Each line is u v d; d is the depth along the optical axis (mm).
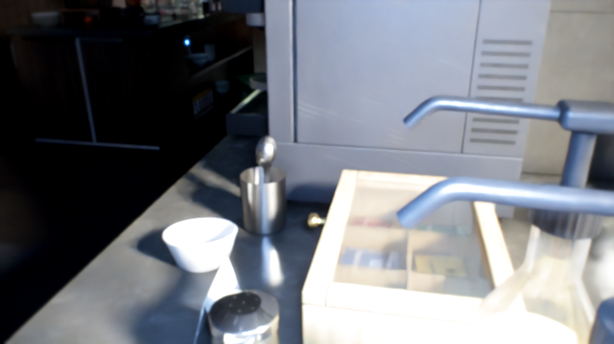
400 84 719
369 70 720
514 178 739
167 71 3453
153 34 3171
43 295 2091
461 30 674
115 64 3276
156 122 3385
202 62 4158
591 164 934
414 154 756
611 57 856
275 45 736
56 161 3533
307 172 804
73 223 2680
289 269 663
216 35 4780
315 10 703
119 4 6588
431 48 691
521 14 651
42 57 3366
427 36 686
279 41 732
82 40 3304
